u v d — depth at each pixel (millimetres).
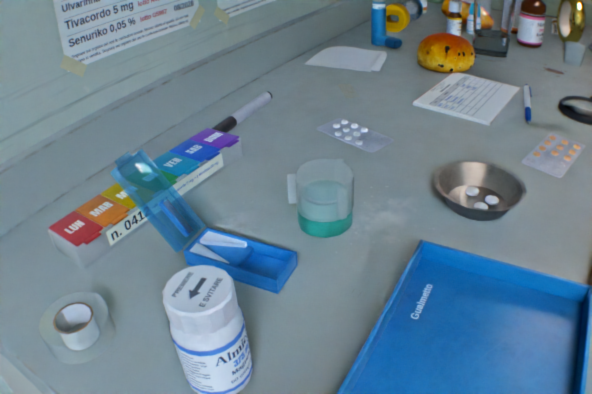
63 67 452
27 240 414
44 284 364
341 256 379
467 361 273
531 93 642
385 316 291
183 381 288
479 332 291
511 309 304
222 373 260
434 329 296
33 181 439
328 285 354
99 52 486
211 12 619
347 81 691
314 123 578
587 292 295
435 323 300
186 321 237
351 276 360
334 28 877
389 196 444
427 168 482
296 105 626
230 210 438
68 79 464
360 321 323
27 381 334
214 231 392
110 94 518
